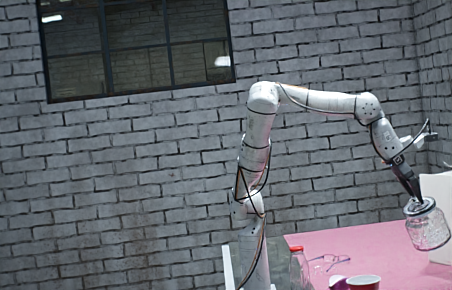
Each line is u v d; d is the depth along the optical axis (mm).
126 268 5141
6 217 5069
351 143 5264
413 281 2433
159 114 5148
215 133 5182
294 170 5232
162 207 5157
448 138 4815
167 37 5192
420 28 5136
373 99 2198
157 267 5159
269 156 2333
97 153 5115
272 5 5205
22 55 5065
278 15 5210
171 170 5160
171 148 5158
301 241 3340
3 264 5071
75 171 5104
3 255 5070
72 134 5100
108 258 5130
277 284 2610
